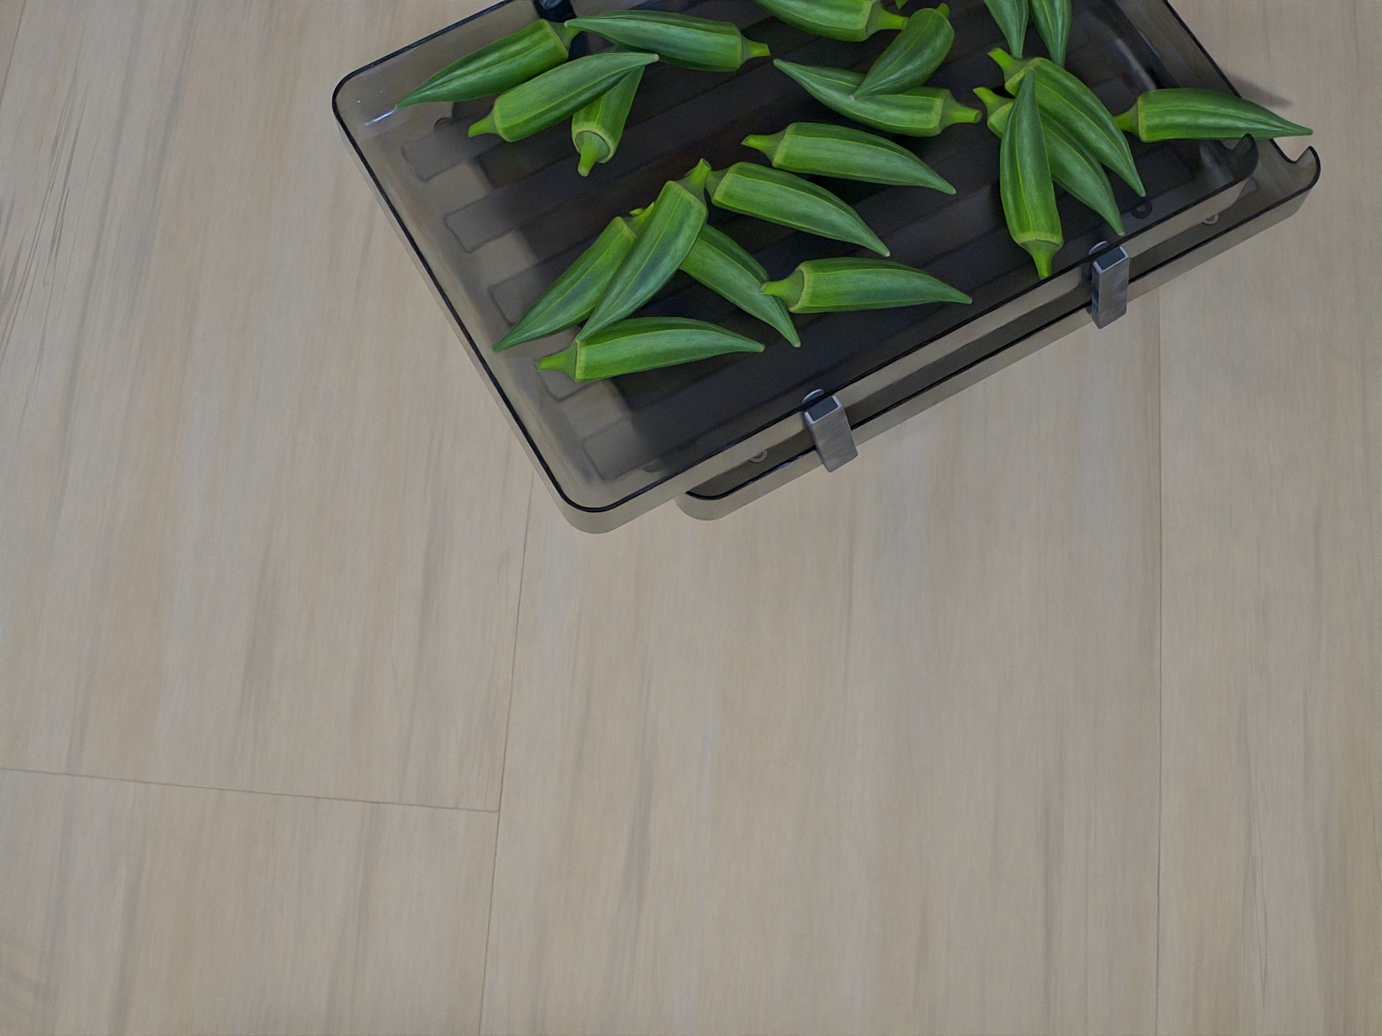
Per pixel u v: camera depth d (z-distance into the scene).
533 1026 1.007
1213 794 1.049
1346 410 1.119
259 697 1.059
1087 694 1.065
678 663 1.068
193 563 1.082
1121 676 1.069
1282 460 1.109
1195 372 1.125
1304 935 1.025
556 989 1.013
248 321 1.127
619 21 1.074
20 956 1.013
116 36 1.187
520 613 1.076
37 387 1.113
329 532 1.089
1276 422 1.116
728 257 1.044
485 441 1.106
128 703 1.057
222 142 1.164
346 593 1.078
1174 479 1.104
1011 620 1.078
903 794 1.047
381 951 1.018
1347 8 1.205
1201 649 1.074
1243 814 1.045
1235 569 1.088
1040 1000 1.014
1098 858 1.037
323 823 1.038
